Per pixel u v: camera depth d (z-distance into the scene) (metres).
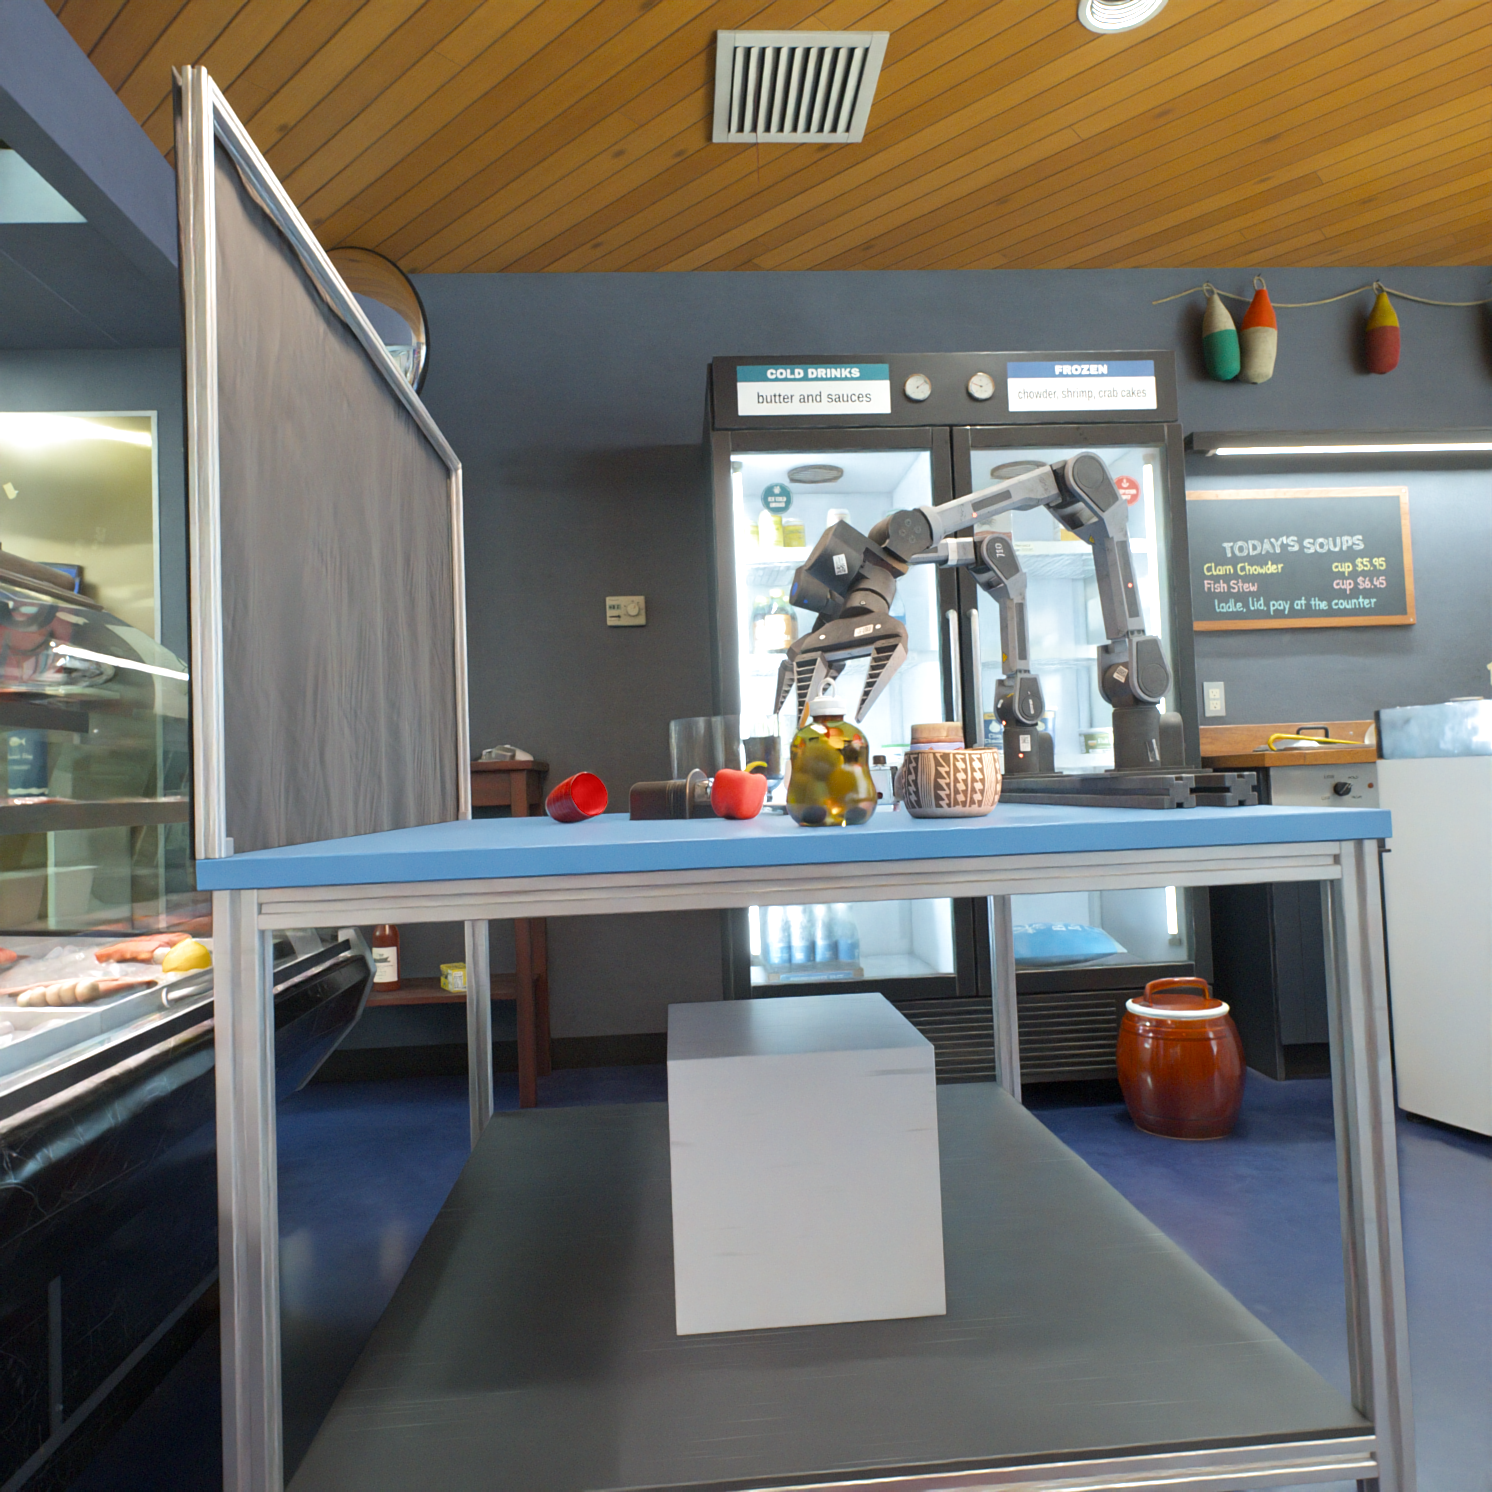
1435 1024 2.579
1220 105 2.879
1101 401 2.937
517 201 3.181
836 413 2.888
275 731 1.253
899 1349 1.240
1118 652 1.539
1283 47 2.669
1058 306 3.699
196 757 1.004
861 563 1.371
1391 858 2.680
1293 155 3.114
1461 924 2.511
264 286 1.264
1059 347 3.693
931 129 2.929
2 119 2.308
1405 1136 2.557
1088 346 3.700
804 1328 1.296
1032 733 1.979
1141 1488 1.047
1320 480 3.733
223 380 1.126
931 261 3.620
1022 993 2.892
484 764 3.077
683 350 3.607
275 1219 1.031
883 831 1.048
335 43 2.524
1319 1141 2.546
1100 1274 1.406
